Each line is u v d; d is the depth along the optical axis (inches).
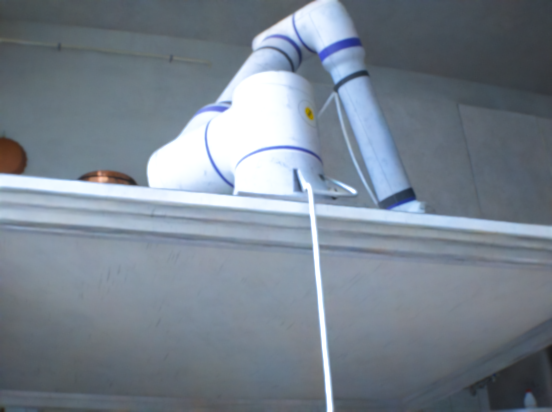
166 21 138.57
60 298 54.82
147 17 137.12
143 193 41.70
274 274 52.77
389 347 71.86
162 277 52.09
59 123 126.67
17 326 60.30
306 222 44.61
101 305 56.60
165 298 55.90
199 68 141.00
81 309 57.20
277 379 80.57
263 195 44.66
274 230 44.14
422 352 74.49
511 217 129.14
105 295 54.70
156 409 84.68
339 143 125.46
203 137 53.11
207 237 42.48
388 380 84.57
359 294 57.59
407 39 147.50
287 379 80.84
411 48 150.19
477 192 129.45
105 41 137.74
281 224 44.05
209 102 137.89
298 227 44.50
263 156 48.40
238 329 63.69
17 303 55.38
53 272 50.25
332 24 69.59
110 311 57.92
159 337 64.60
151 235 42.30
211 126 53.07
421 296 59.00
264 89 50.79
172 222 41.90
